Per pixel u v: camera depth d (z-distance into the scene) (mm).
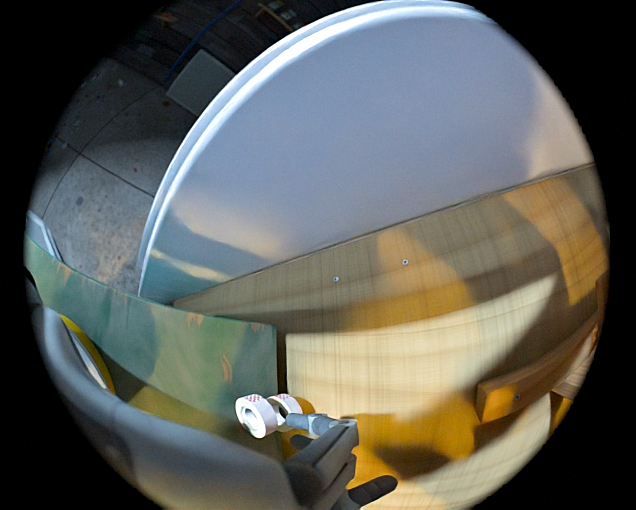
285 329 280
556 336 53
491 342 118
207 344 160
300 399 219
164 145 777
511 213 137
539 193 104
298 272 305
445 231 192
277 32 535
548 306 76
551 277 81
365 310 221
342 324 231
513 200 136
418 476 78
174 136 843
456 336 147
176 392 107
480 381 108
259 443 149
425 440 109
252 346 210
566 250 64
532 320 90
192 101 877
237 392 165
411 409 140
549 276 84
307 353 243
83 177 276
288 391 234
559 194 72
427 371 151
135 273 588
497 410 62
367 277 235
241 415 146
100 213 419
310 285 282
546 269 89
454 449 79
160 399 89
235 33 461
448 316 161
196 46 443
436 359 151
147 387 84
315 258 295
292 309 286
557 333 53
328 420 82
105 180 427
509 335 106
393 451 121
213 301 449
